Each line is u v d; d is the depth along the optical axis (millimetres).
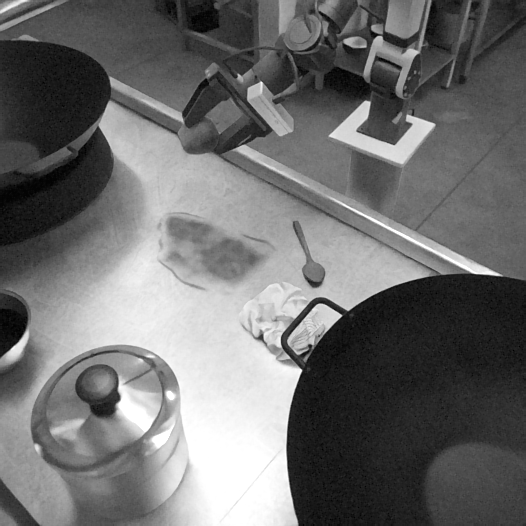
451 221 2139
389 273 881
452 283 673
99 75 1023
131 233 941
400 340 670
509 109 2689
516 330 676
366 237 937
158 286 860
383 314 659
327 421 593
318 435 576
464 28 2741
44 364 763
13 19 459
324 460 566
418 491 615
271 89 832
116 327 806
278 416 711
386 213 1248
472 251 2029
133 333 799
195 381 746
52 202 924
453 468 636
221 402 725
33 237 931
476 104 2719
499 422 662
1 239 909
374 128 1111
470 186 2285
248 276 875
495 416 665
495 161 2403
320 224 959
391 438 637
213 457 674
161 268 886
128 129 1153
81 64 1060
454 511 604
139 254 907
